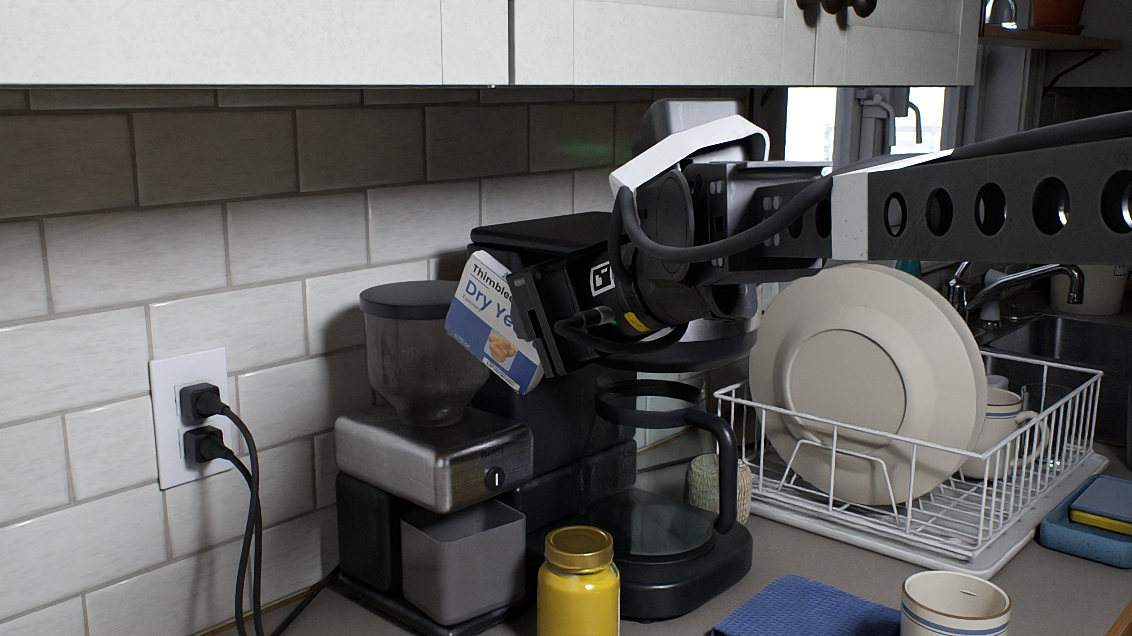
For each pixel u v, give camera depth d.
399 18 0.607
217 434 0.898
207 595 0.948
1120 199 0.302
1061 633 0.952
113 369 0.849
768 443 1.364
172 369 0.882
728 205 0.479
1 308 0.777
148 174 0.846
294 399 0.987
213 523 0.941
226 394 0.924
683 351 0.914
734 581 1.025
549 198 1.212
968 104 2.384
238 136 0.902
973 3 1.232
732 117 0.592
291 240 0.958
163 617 0.918
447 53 0.638
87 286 0.823
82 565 0.854
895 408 1.112
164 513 0.905
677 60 0.815
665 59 0.803
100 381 0.843
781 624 0.946
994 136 2.399
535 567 1.031
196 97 0.867
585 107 1.235
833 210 0.410
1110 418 1.822
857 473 1.170
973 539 1.140
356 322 1.028
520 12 0.679
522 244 0.968
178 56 0.510
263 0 0.540
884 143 2.038
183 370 0.890
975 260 0.322
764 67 0.911
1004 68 2.360
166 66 0.507
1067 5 2.085
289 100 0.934
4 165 0.763
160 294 0.870
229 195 0.903
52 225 0.795
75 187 0.804
